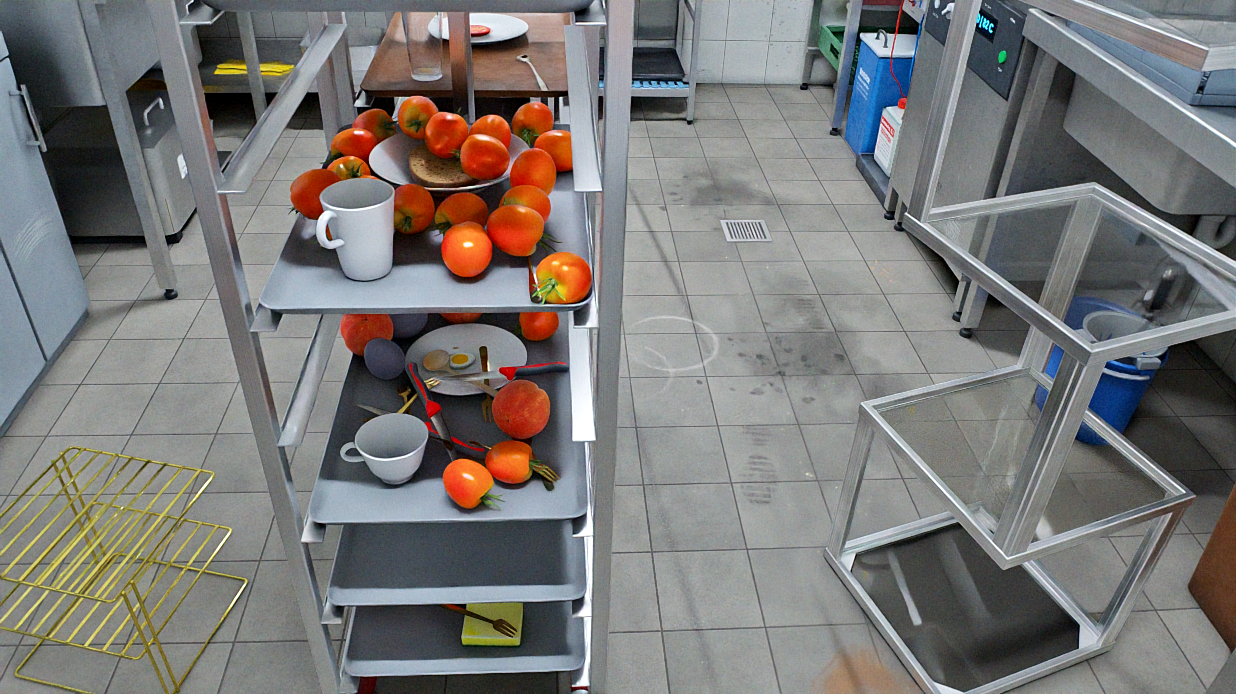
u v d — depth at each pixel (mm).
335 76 1503
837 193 3339
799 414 2295
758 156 3589
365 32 3829
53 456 2086
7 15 2180
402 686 1632
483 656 1428
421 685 1636
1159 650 1736
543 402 1307
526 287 1071
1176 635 1765
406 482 1270
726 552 1916
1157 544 1546
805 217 3175
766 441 2207
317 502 1224
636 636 1737
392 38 1820
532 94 1571
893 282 2834
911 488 2088
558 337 1567
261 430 1070
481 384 1408
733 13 4081
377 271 1066
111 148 2685
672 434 2218
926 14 2745
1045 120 2287
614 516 1991
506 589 1330
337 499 1239
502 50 1782
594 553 1226
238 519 1948
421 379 1401
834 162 3566
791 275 2850
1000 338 2599
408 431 1287
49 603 1749
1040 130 2302
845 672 1683
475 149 1209
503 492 1260
